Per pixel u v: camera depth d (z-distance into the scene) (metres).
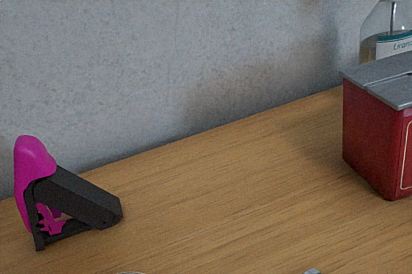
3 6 0.338
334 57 0.479
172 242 0.304
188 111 0.447
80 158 0.429
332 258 0.264
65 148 0.418
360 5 0.457
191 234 0.308
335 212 0.299
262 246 0.284
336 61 0.483
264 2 0.415
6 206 0.386
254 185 0.343
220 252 0.286
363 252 0.263
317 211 0.303
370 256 0.259
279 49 0.448
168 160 0.402
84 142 0.422
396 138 0.265
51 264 0.307
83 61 0.382
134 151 0.448
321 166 0.349
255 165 0.368
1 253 0.329
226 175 0.363
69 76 0.384
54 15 0.354
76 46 0.373
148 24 0.386
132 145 0.443
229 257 0.281
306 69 0.474
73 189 0.307
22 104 0.381
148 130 0.441
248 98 0.465
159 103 0.430
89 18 0.365
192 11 0.394
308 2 0.433
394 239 0.267
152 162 0.405
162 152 0.418
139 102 0.421
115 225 0.332
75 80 0.388
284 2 0.423
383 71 0.293
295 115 0.432
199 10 0.396
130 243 0.311
